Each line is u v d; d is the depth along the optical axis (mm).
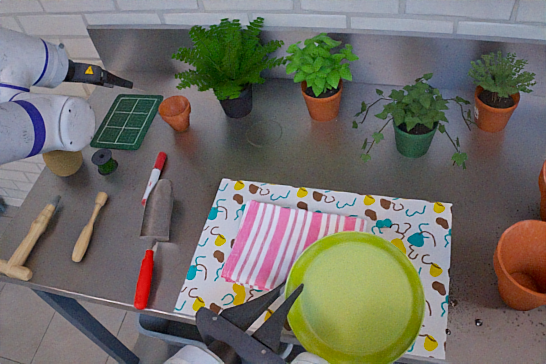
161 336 1375
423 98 872
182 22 1145
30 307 1888
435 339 745
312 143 1039
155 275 891
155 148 1095
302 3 1030
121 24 1183
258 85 1179
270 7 1056
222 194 983
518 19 929
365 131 1040
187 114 1074
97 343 1318
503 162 939
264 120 1102
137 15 1161
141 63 1254
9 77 876
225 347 613
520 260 770
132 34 1181
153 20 1162
